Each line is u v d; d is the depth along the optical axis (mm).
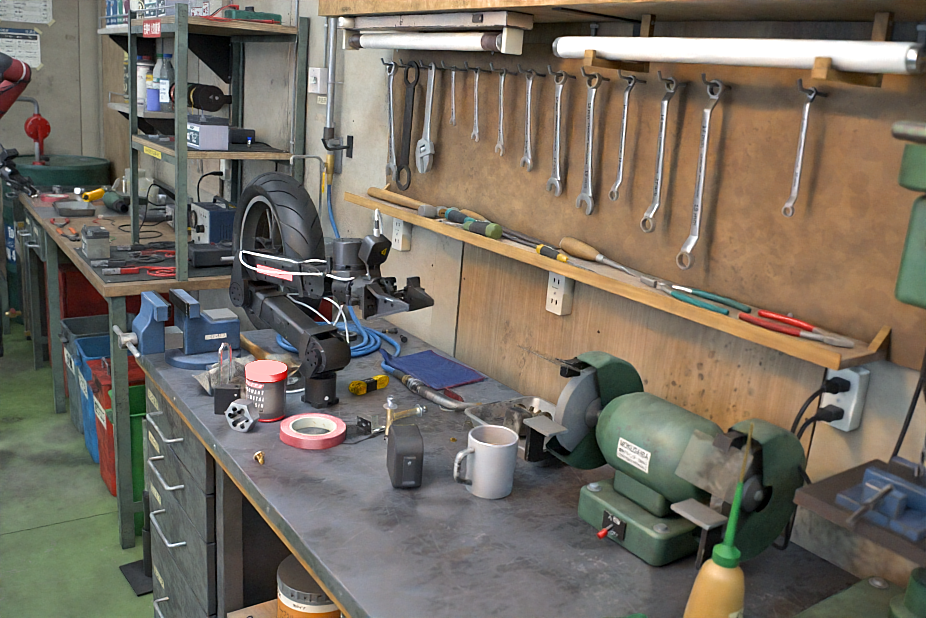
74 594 2278
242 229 2307
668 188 1337
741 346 1275
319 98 2399
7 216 4372
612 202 1443
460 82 1782
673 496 1125
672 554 1133
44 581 2321
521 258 1474
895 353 1049
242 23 2299
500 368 1795
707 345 1329
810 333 1067
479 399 1686
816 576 1132
